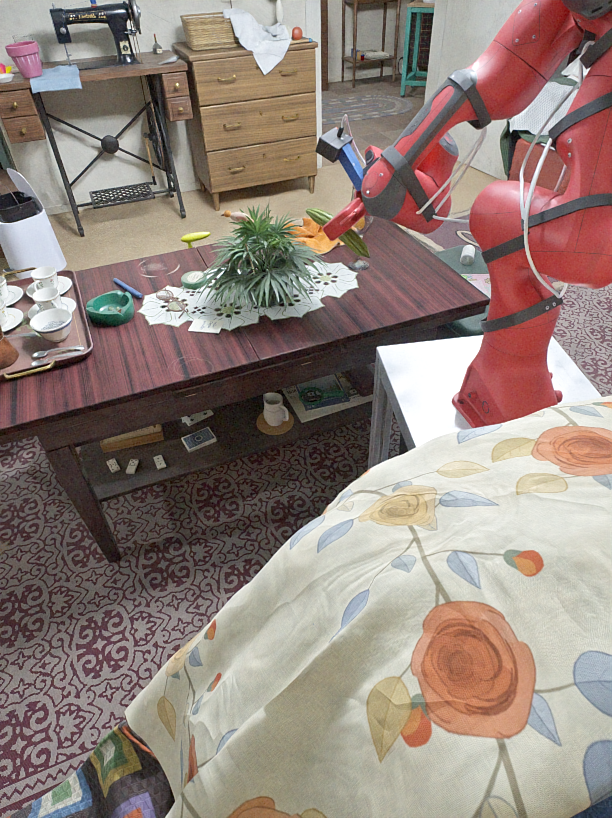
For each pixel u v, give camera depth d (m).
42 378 1.154
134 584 1.448
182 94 2.742
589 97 0.717
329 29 5.241
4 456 1.803
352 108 4.797
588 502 0.384
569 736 0.276
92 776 0.748
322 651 0.356
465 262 1.819
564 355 1.129
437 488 0.428
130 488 1.473
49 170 3.127
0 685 1.266
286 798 0.354
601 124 0.709
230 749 0.369
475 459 0.454
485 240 0.843
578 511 0.374
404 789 0.286
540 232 0.764
